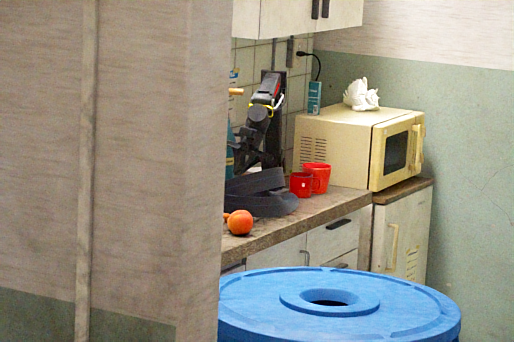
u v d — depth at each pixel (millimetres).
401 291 3704
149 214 1905
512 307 5290
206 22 1862
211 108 1908
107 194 1936
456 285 5391
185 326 1931
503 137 5203
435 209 5386
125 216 1926
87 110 1917
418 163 5151
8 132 2007
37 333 2039
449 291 5410
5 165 2020
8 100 1998
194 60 1848
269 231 4199
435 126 5333
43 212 1998
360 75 5457
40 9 1944
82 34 1915
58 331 2018
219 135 1939
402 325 3405
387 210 4907
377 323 3411
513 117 5171
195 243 1922
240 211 4120
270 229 4225
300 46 5363
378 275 3820
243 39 5018
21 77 1980
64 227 1983
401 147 5123
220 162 1953
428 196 5262
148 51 1865
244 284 3697
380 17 5377
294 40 5314
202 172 1911
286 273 3826
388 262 4989
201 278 1952
